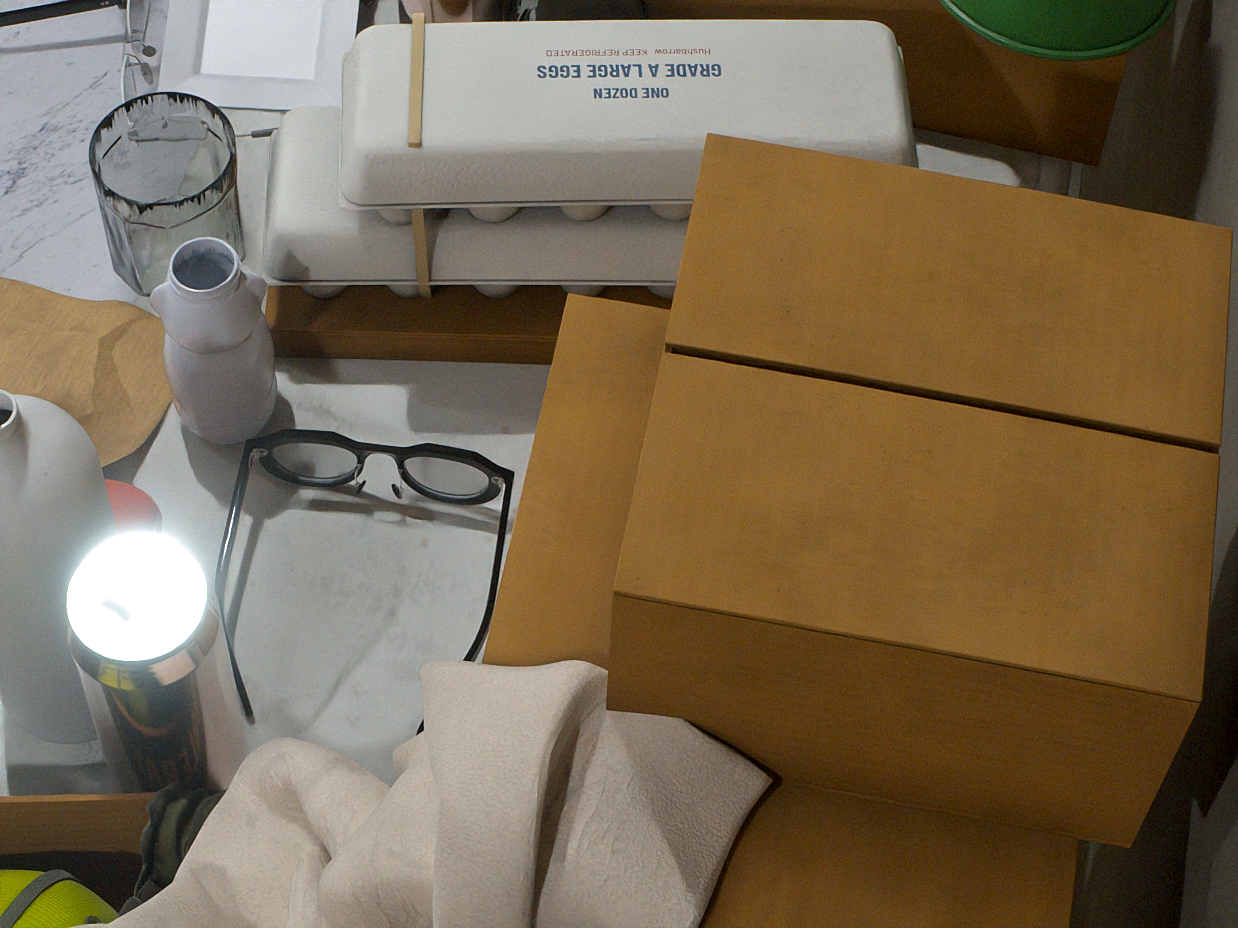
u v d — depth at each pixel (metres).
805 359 0.962
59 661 1.226
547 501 1.086
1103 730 0.932
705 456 0.945
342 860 1.039
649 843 1.001
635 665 0.966
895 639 0.910
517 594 1.067
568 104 1.271
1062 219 0.989
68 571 1.164
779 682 0.954
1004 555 0.923
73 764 1.309
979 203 0.993
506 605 1.065
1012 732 0.948
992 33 1.342
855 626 0.912
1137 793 0.968
